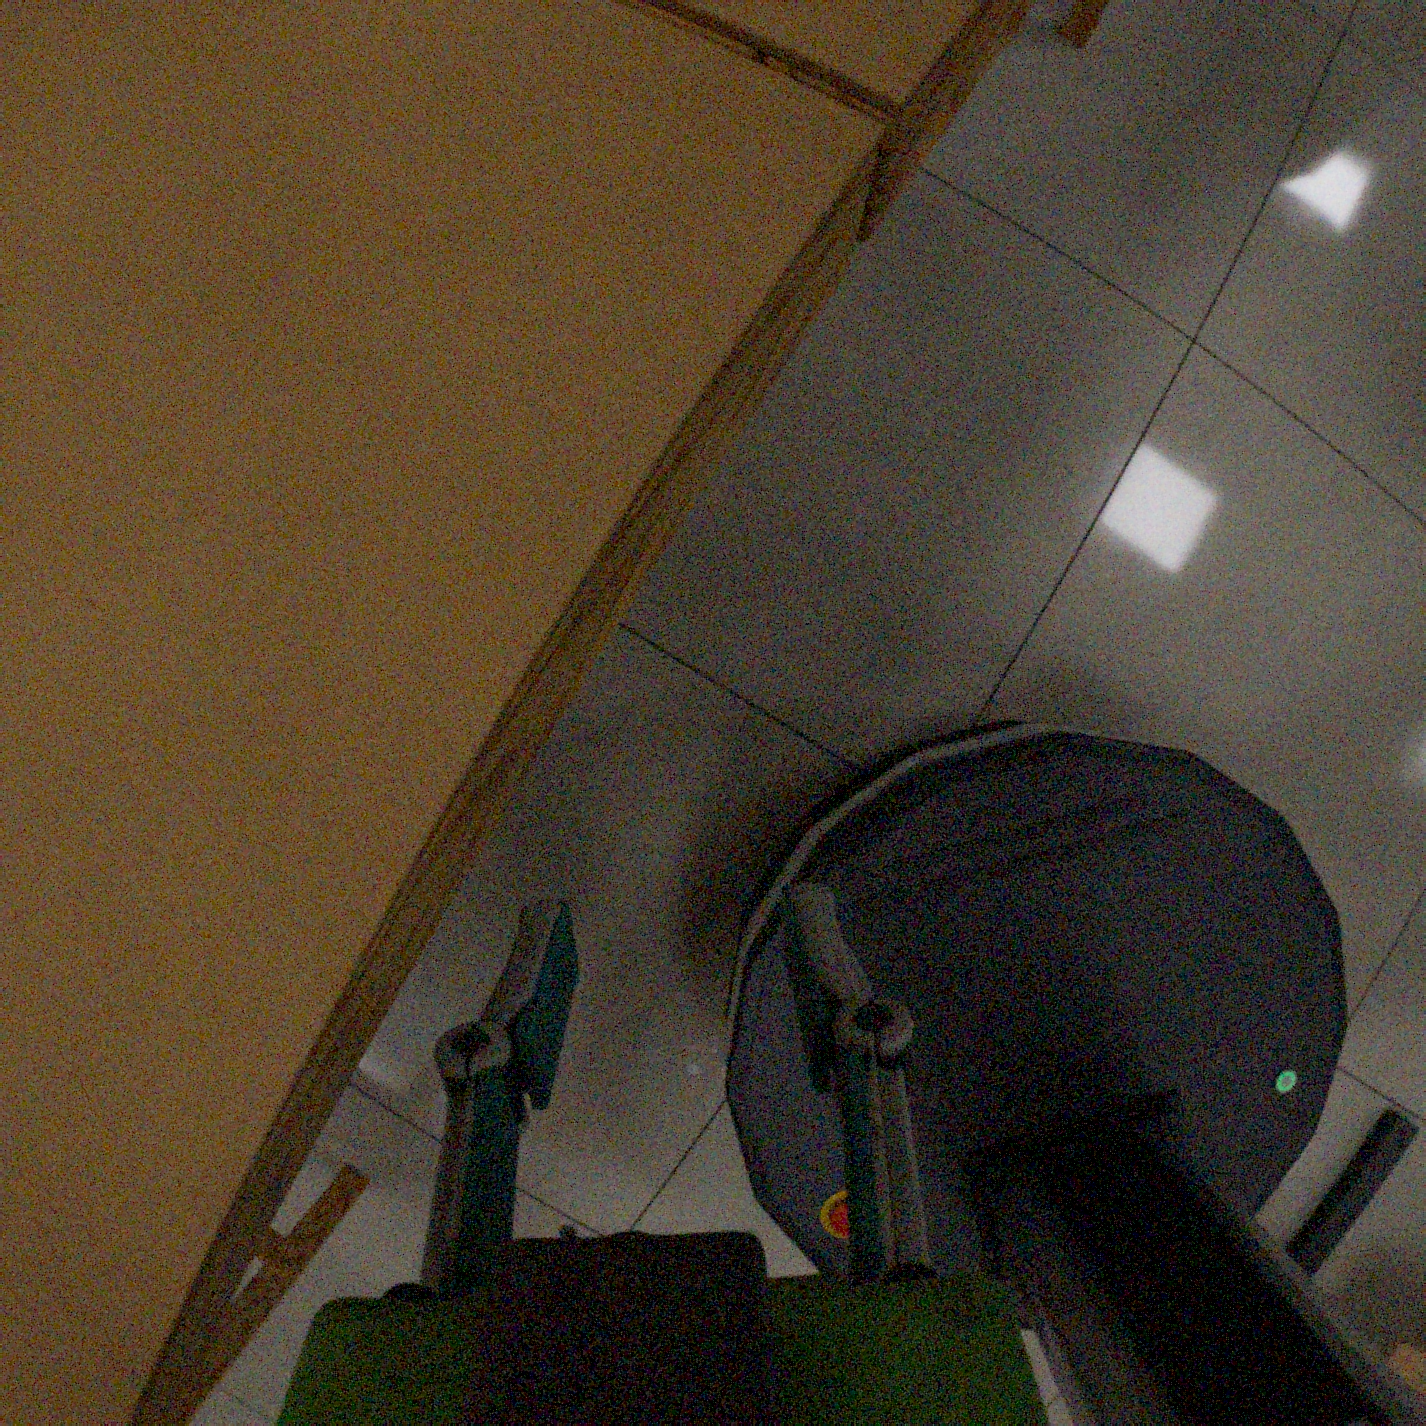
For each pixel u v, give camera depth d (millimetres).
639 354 104
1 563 106
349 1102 926
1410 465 880
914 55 102
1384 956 897
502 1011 197
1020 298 886
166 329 105
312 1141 147
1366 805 893
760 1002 651
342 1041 124
